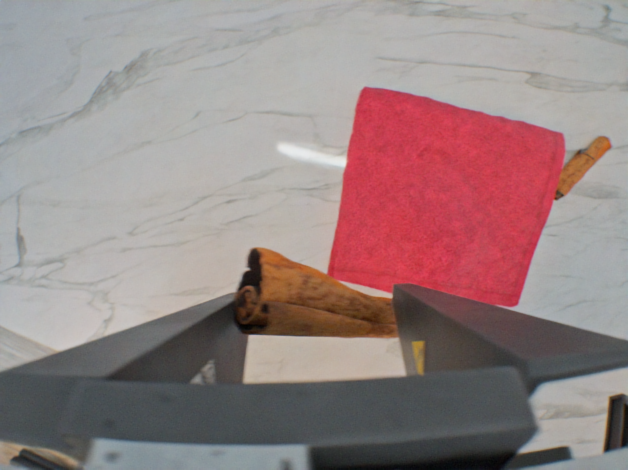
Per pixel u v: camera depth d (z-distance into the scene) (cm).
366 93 33.3
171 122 36.1
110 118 36.4
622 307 35.9
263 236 37.0
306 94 35.1
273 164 36.1
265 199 36.5
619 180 34.3
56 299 39.1
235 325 11.8
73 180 37.4
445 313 7.8
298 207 36.5
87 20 35.2
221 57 35.1
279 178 36.2
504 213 33.9
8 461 42.9
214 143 36.1
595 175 34.5
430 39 33.9
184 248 37.6
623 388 37.0
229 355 10.9
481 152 33.5
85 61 35.8
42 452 42.2
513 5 32.9
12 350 40.5
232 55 35.0
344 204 34.6
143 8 34.8
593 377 37.0
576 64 33.2
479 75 34.0
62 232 38.1
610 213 34.8
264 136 35.8
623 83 33.1
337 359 38.1
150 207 37.2
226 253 37.4
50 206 37.9
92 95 36.2
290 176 36.1
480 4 33.1
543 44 33.2
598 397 37.2
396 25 33.9
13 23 35.6
